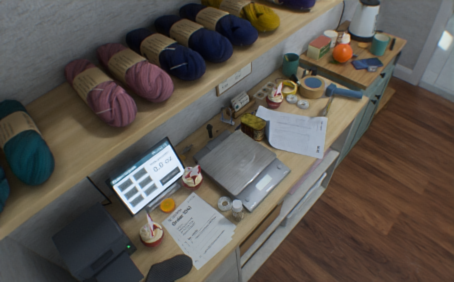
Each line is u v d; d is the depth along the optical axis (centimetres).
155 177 89.3
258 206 88.4
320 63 140.6
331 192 186.1
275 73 135.0
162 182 91.3
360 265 152.1
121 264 75.0
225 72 60.4
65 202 83.6
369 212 173.2
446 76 256.8
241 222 85.3
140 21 71.2
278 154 101.6
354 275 148.9
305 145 103.0
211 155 99.0
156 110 53.9
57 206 82.0
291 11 77.6
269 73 134.6
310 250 161.7
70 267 66.8
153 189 89.7
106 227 73.8
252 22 68.0
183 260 78.5
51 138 51.5
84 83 52.7
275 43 69.0
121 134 50.3
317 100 119.2
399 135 212.7
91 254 68.9
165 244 82.8
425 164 192.0
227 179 91.5
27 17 51.4
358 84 128.3
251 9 67.8
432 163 191.8
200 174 92.3
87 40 63.6
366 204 177.2
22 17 50.7
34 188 43.8
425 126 216.1
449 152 196.3
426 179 183.7
